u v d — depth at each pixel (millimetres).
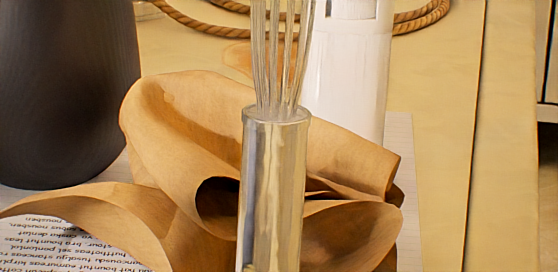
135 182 617
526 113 801
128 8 661
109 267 608
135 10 911
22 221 644
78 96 644
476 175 719
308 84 717
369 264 546
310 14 464
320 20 704
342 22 703
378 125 723
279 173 474
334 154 581
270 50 463
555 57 3127
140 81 604
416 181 708
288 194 477
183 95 603
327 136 583
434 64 869
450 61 875
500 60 882
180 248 567
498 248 644
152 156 570
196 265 572
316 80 714
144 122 584
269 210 478
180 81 601
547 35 3116
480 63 966
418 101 809
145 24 911
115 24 651
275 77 480
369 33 705
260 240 481
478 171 724
